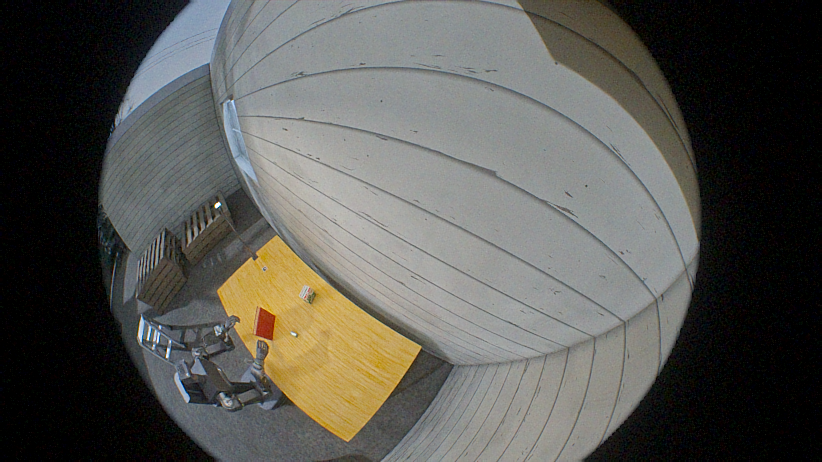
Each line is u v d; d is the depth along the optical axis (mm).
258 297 982
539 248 274
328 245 956
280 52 300
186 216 1824
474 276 429
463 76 189
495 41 128
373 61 236
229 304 860
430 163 317
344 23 191
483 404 534
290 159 634
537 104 155
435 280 543
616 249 151
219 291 897
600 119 98
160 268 761
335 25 199
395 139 325
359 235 649
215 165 2194
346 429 473
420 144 304
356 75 271
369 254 699
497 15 94
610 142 102
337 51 246
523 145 203
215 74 824
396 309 977
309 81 333
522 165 221
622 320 150
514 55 128
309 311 1006
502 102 184
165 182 1129
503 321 474
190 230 1545
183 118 1033
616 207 132
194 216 1759
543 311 345
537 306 350
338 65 270
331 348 858
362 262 798
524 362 544
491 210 299
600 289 200
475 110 214
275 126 560
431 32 160
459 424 513
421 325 932
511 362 642
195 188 1899
